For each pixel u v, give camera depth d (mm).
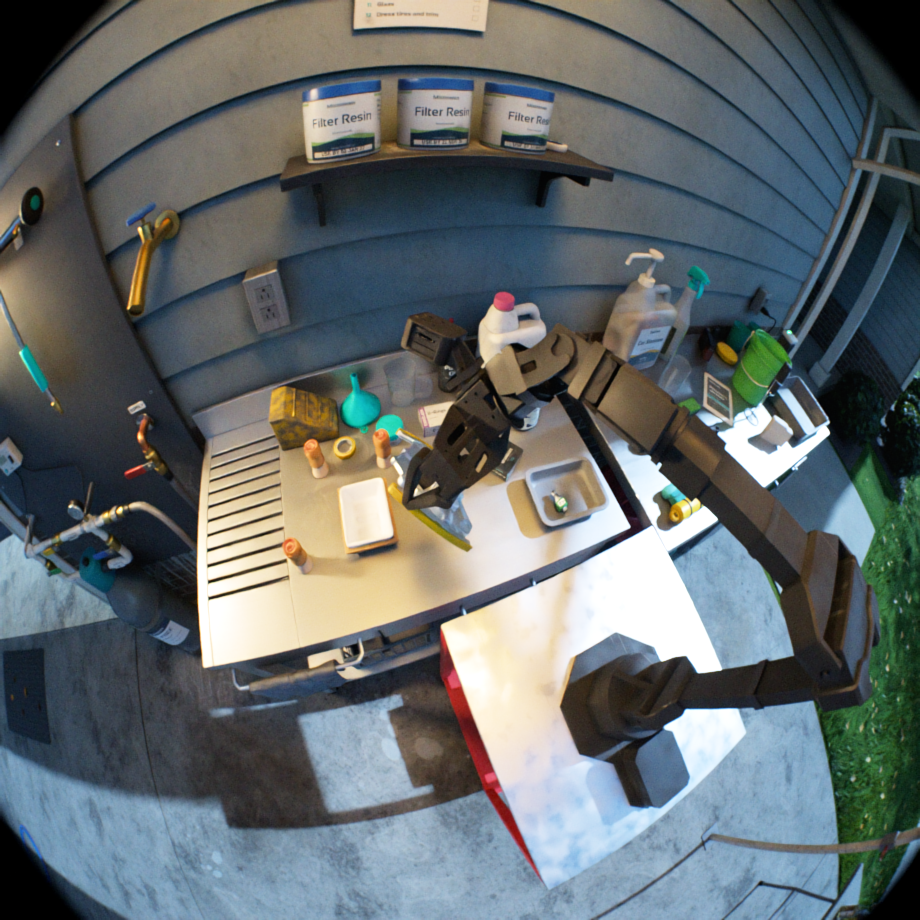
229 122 300
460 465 279
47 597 998
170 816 716
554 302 867
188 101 226
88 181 195
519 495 724
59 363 350
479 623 563
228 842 752
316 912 667
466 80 310
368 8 233
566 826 392
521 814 404
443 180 539
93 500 627
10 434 309
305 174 322
